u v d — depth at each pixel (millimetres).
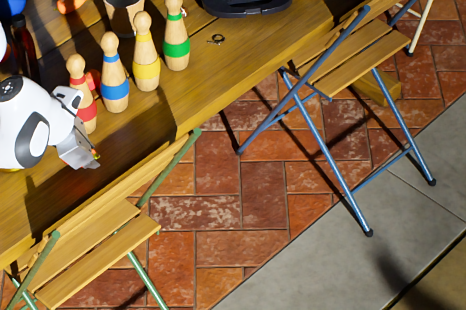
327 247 3240
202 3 2781
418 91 3629
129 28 2733
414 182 3371
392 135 3507
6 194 2458
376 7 2739
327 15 2758
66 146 2318
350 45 3110
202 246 3287
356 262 3194
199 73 2655
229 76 2639
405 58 3739
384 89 3293
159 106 2594
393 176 3394
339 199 3357
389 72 3700
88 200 2455
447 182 3359
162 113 2578
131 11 2684
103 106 2611
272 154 3500
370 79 3583
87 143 2362
